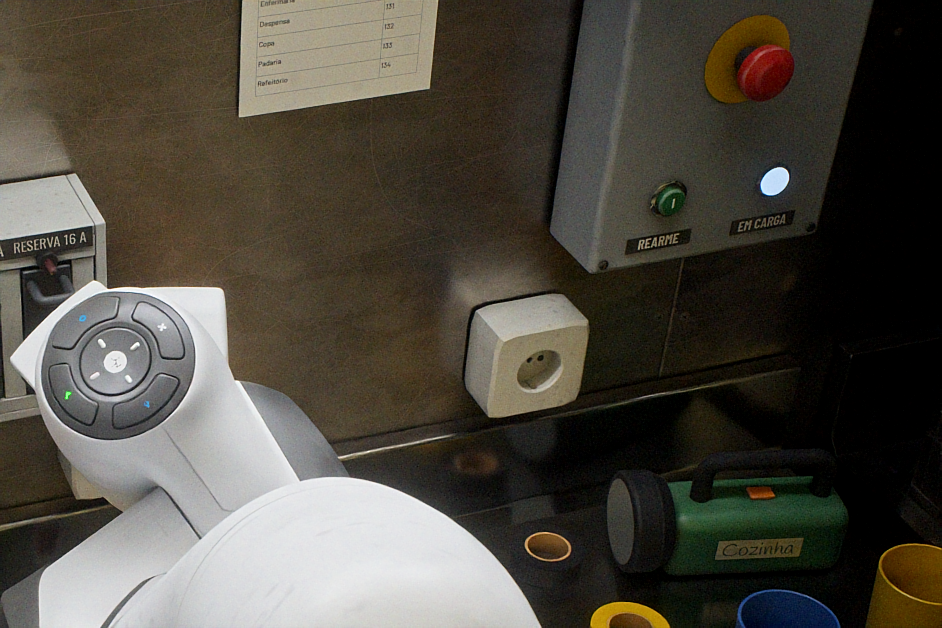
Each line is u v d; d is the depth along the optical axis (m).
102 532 0.837
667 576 1.554
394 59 1.336
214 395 0.796
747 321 1.606
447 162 1.411
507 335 1.467
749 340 1.620
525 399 1.510
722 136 1.382
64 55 1.259
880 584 1.414
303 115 1.346
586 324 1.485
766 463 1.506
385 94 1.350
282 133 1.349
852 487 1.673
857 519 1.675
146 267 1.380
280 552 0.527
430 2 1.318
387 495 0.568
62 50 1.256
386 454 1.534
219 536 0.591
